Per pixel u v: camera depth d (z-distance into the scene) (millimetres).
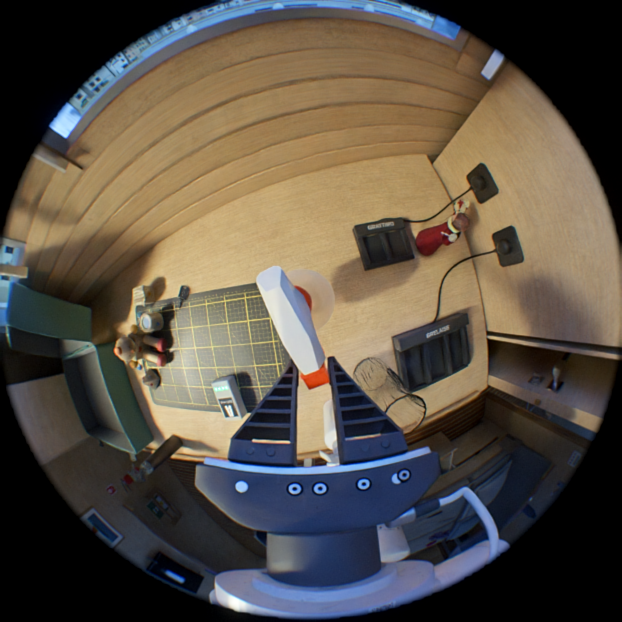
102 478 426
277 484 67
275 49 99
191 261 451
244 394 437
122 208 258
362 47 101
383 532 239
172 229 436
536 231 194
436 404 423
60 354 349
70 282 295
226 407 397
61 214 125
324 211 442
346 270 438
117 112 74
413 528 638
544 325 214
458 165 350
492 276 379
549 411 151
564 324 150
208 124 203
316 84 183
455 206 303
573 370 138
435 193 433
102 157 122
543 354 304
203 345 443
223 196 416
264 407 116
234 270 446
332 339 436
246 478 68
